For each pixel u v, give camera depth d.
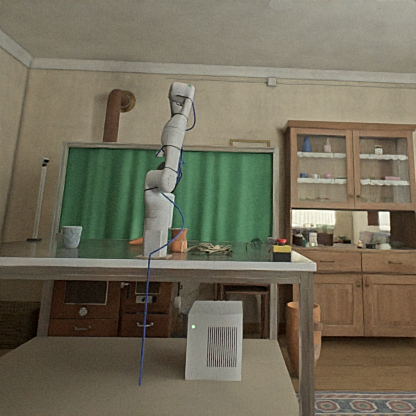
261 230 2.680
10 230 3.465
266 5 2.751
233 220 2.686
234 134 3.768
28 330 2.930
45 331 2.442
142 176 2.738
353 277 3.115
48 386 1.712
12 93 3.534
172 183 1.473
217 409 1.538
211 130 3.764
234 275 1.384
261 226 2.686
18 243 2.018
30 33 3.254
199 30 3.137
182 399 1.617
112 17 2.964
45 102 3.733
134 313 2.974
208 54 3.588
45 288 2.484
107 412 1.495
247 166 2.779
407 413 2.008
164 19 2.976
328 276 3.106
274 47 3.413
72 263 1.352
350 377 2.469
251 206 2.720
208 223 2.684
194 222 2.690
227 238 2.669
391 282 3.122
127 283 2.718
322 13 2.840
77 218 2.659
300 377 1.337
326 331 3.016
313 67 3.835
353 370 2.589
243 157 2.787
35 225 2.317
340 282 3.101
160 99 3.803
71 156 2.742
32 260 1.350
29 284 3.378
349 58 3.606
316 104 3.881
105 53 3.618
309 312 1.357
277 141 3.777
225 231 2.683
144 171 2.747
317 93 3.907
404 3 2.687
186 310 3.194
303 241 3.218
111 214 2.662
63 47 3.509
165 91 3.823
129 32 3.197
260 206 2.718
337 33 3.135
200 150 2.743
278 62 3.733
